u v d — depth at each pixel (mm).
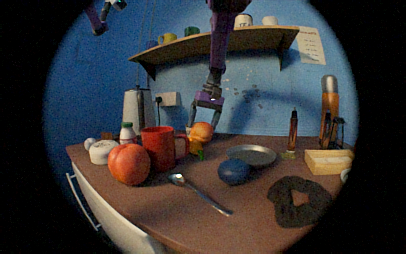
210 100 412
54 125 595
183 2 631
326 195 99
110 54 993
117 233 214
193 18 619
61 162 622
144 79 804
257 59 521
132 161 178
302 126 467
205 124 431
